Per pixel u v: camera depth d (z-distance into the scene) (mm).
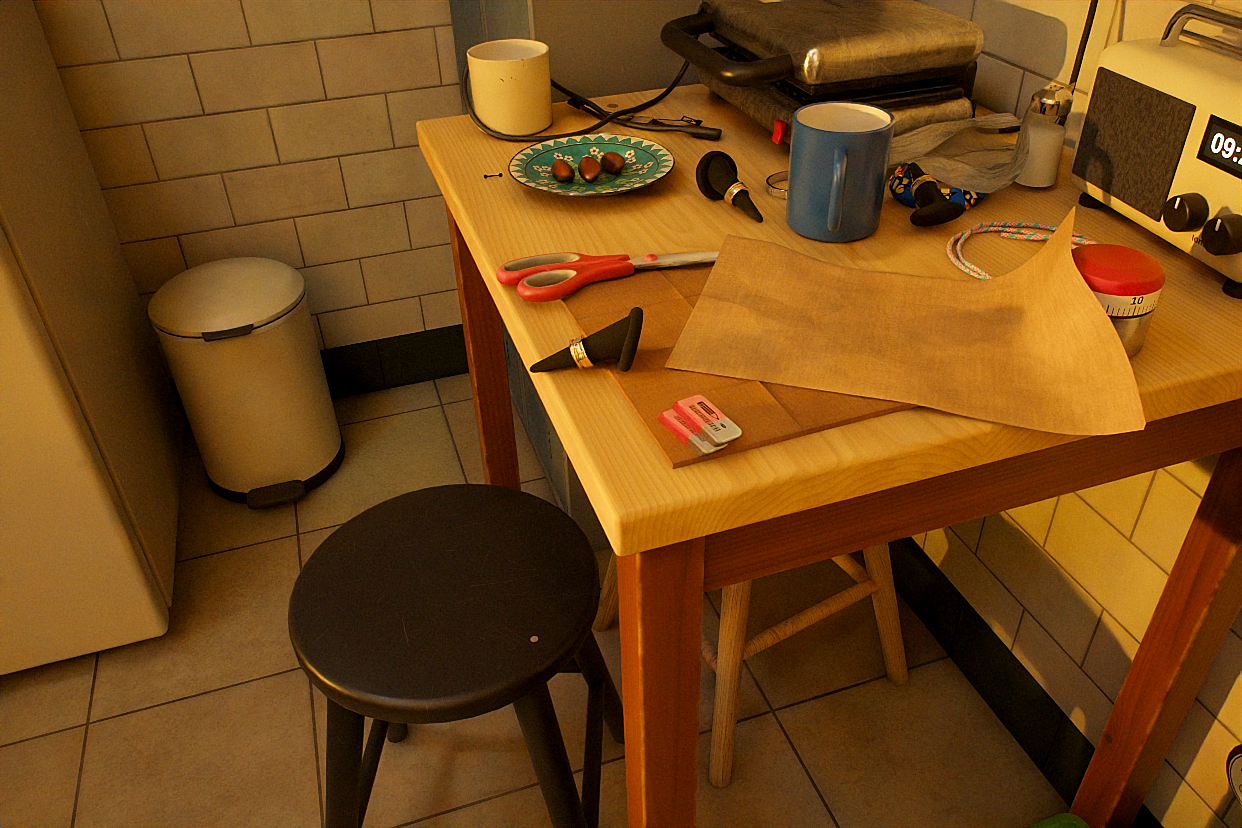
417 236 1827
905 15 923
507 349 1775
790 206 788
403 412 1916
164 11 1493
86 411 1236
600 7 1092
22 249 1116
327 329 1873
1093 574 1046
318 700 1341
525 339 673
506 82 974
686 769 698
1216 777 938
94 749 1287
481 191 893
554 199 872
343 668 816
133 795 1228
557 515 969
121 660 1412
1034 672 1185
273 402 1595
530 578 900
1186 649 850
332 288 1830
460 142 1005
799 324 663
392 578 907
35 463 1183
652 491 530
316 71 1610
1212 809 951
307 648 835
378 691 795
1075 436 600
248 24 1540
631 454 558
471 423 1877
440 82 1685
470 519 971
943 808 1178
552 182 885
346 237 1784
